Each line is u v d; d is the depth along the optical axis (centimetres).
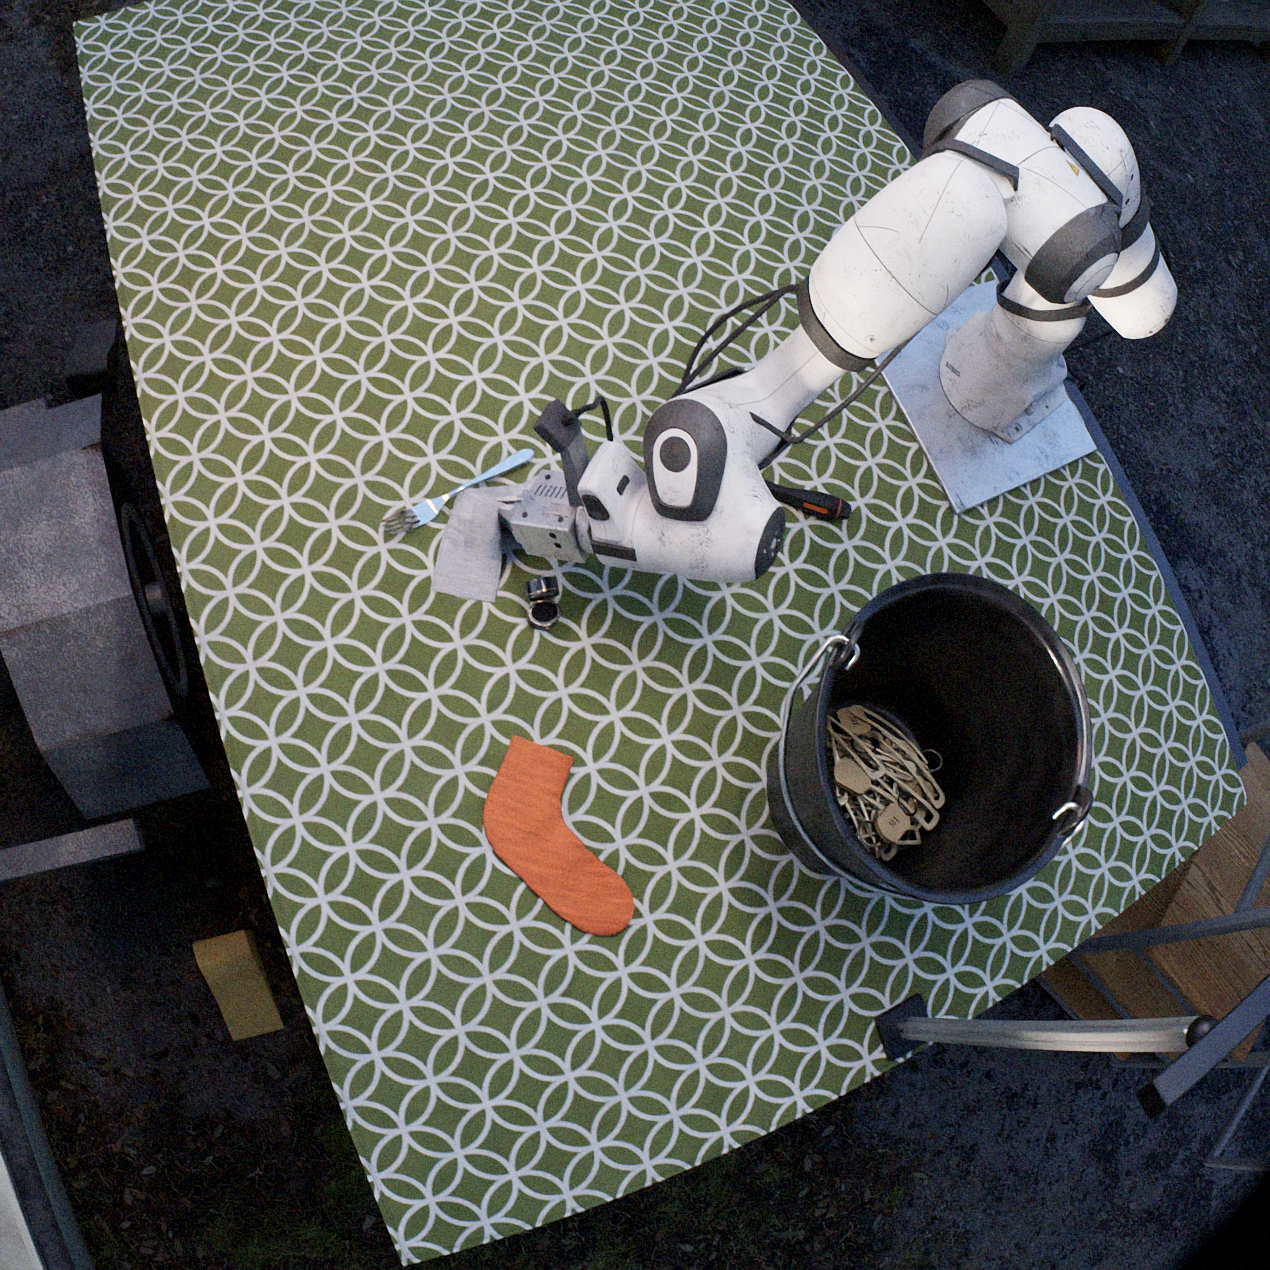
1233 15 285.4
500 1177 82.3
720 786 101.0
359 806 100.5
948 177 67.6
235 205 136.0
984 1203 137.2
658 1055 88.0
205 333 126.3
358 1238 143.2
